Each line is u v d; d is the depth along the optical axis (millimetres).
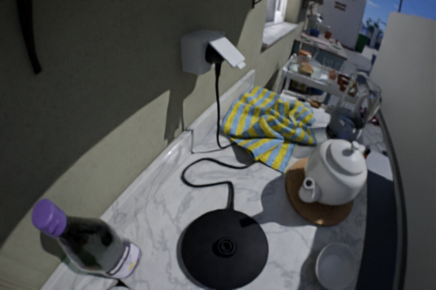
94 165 219
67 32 118
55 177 163
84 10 121
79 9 116
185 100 370
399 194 435
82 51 145
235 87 556
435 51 266
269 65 931
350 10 4779
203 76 393
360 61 4717
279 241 303
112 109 218
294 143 484
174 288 237
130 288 225
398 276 240
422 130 369
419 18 326
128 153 277
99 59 169
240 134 474
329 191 286
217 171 418
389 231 789
